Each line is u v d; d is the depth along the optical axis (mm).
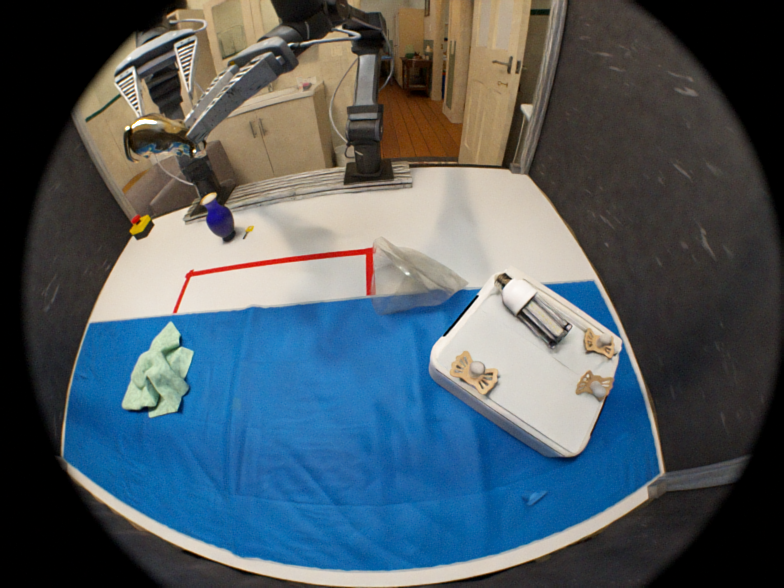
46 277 246
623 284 426
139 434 287
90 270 437
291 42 181
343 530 255
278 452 315
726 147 121
